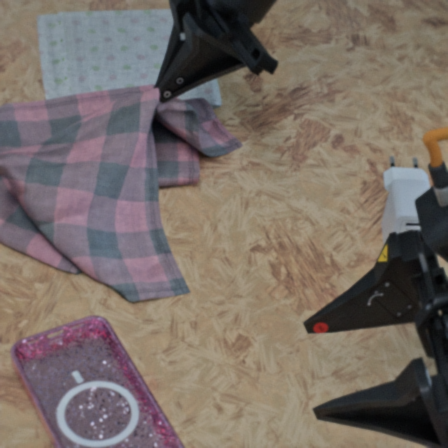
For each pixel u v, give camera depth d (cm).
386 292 80.3
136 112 95.3
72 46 110.0
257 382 85.5
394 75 111.4
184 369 85.8
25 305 88.8
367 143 104.4
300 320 89.8
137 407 82.6
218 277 92.2
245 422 83.0
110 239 93.2
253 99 107.4
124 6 115.7
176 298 90.4
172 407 83.4
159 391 84.3
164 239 94.4
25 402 82.7
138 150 94.9
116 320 88.4
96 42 110.7
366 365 87.3
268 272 92.9
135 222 95.2
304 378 86.0
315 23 116.2
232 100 107.1
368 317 81.3
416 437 73.6
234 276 92.4
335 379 86.2
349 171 101.7
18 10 113.9
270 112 106.3
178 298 90.4
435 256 81.1
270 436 82.3
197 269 92.6
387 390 72.6
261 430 82.6
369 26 116.5
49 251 91.6
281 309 90.4
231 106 106.5
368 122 106.4
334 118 106.4
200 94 106.4
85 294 89.9
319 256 94.5
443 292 74.8
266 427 82.8
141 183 96.5
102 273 90.1
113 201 94.2
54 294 89.7
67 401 82.6
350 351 88.1
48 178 92.2
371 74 111.3
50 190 91.7
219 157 101.7
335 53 113.1
